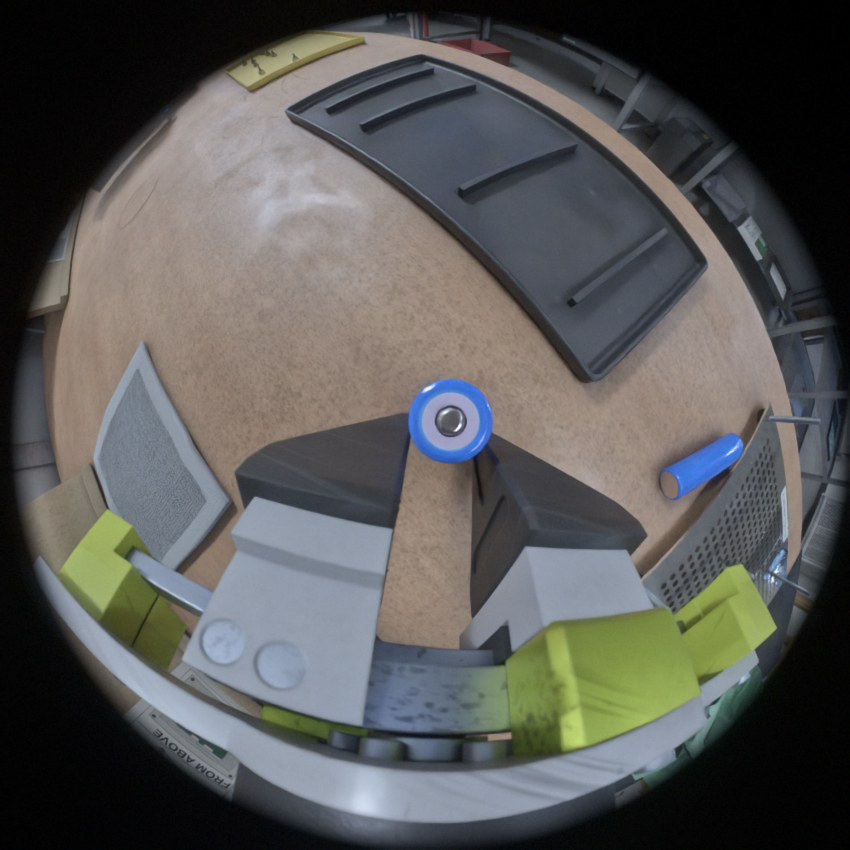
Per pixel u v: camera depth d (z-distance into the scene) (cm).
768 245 57.6
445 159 11.4
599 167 11.0
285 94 11.2
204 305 12.7
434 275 12.2
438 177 11.5
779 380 11.4
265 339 12.7
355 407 12.8
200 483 12.9
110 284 13.0
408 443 6.8
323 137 11.7
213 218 12.3
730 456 10.3
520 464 6.7
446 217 10.9
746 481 11.3
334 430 6.4
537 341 12.3
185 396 13.1
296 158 11.9
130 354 13.2
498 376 12.4
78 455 14.2
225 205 12.3
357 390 12.7
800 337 66.4
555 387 12.4
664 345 11.9
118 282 12.9
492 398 12.5
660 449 12.3
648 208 11.0
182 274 12.7
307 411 12.9
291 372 12.8
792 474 11.7
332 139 11.1
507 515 5.2
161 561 13.6
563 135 10.8
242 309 12.7
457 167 11.4
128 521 13.6
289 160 11.9
